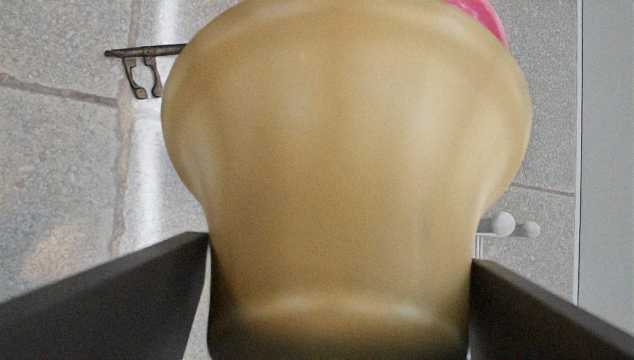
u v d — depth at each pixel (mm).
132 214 323
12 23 287
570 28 641
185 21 348
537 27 596
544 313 64
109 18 319
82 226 305
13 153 285
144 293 66
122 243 319
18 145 287
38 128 293
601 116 628
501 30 504
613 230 602
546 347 62
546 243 589
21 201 287
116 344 58
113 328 57
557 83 616
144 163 328
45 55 297
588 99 644
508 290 77
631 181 591
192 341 342
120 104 321
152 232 330
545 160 594
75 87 306
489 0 544
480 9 498
